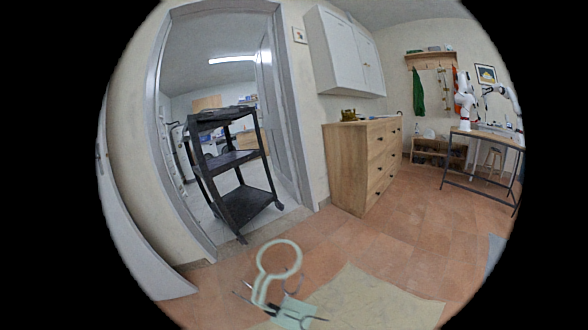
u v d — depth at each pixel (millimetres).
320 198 1135
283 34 671
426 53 882
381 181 992
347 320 221
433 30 593
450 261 242
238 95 3217
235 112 789
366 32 1364
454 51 477
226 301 283
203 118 572
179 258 361
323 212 1110
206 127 639
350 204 992
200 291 267
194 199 1509
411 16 664
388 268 456
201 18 462
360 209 910
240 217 873
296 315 267
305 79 851
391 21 984
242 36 1232
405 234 638
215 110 650
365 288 384
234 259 630
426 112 1385
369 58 1033
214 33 869
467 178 773
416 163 1518
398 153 1280
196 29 586
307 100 894
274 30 719
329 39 659
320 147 1041
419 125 1556
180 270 325
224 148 2750
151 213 281
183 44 673
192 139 526
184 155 2093
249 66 2378
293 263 634
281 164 1463
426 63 1035
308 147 964
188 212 550
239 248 742
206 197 1047
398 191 1134
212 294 291
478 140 548
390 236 677
